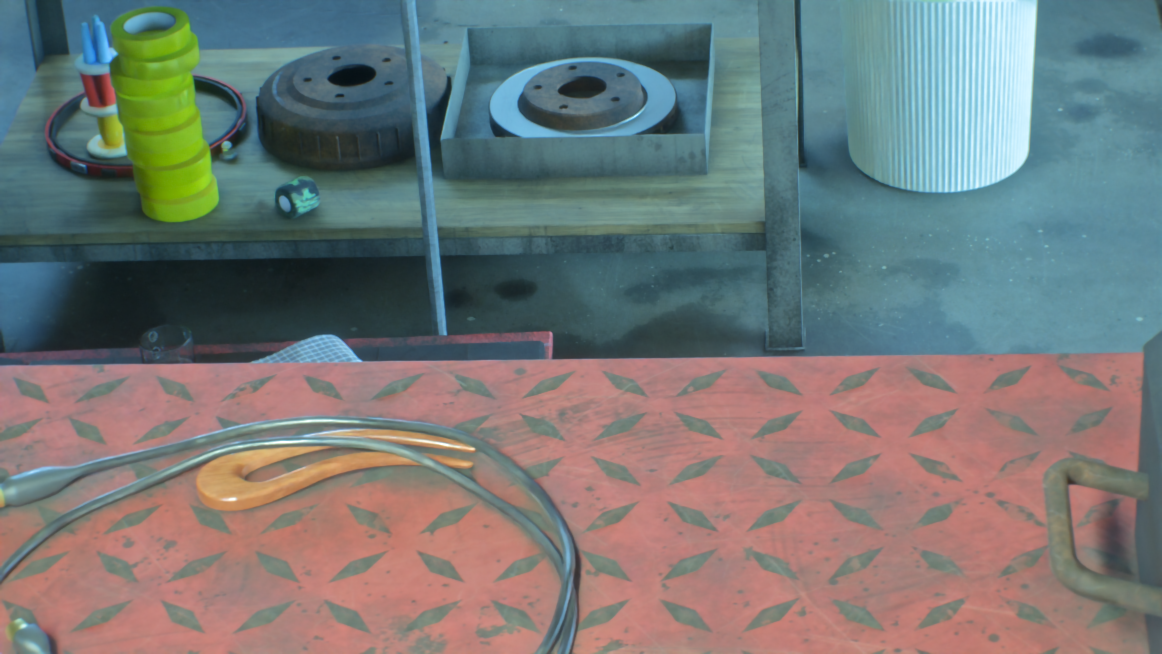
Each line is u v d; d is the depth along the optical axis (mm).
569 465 1229
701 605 1145
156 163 4526
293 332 4699
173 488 1230
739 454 1228
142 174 4537
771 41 4303
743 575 1159
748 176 4586
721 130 4715
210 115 4856
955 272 4741
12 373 1311
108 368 1310
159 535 1202
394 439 1239
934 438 1230
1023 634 1118
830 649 1117
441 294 4522
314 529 1200
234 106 4878
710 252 4834
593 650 1125
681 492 1208
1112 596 1039
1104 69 5297
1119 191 4929
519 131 4680
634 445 1238
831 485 1206
